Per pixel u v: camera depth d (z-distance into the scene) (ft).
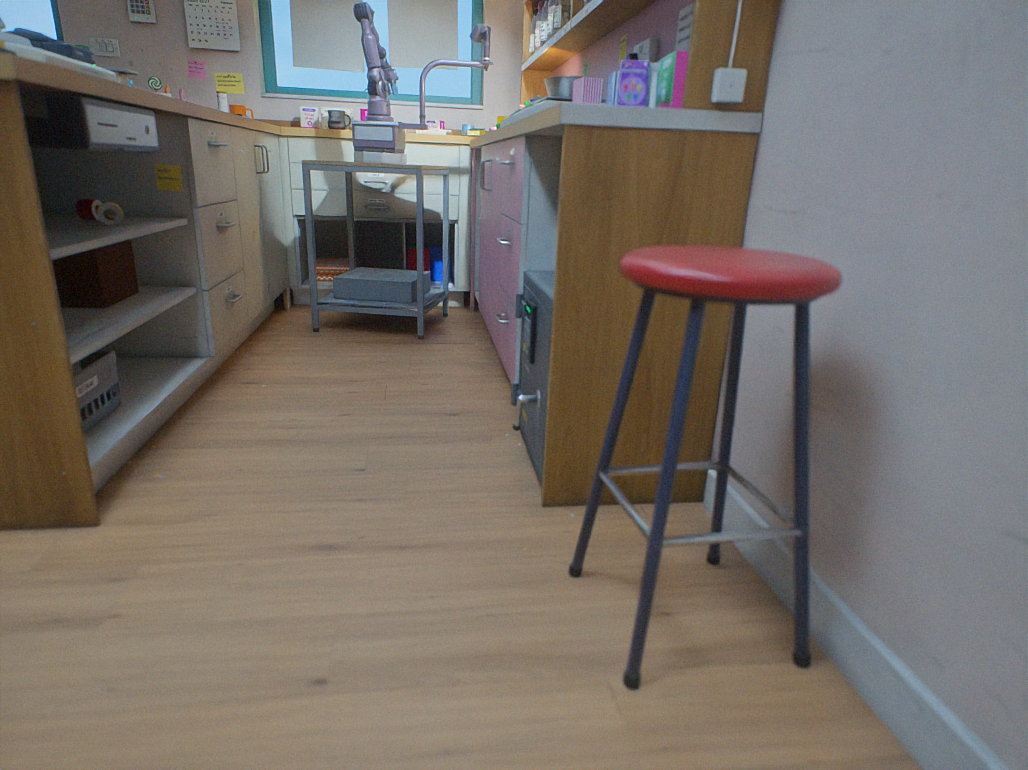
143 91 5.518
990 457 2.757
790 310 4.198
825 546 3.862
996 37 2.726
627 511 3.630
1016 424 2.638
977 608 2.830
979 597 2.819
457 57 13.489
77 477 4.627
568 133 4.381
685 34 5.719
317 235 13.541
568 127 4.369
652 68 4.943
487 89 13.260
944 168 2.984
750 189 4.690
